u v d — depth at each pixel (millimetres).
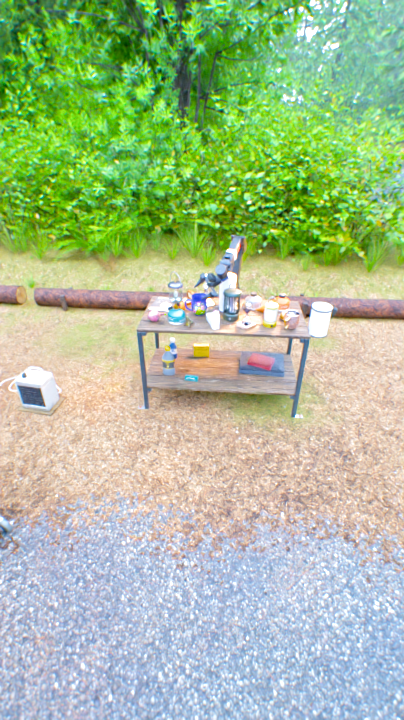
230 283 2199
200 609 1460
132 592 1510
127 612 1453
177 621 1428
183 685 1281
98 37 5386
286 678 1298
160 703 1246
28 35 7391
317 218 4152
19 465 2046
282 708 1240
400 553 1656
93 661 1334
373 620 1443
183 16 5770
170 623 1423
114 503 1847
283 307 2305
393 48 27840
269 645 1370
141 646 1366
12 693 1276
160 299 2454
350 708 1246
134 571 1577
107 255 4250
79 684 1287
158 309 2324
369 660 1345
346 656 1351
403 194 4035
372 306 3473
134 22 5530
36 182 4544
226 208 4080
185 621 1428
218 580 1547
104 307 3699
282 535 1711
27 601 1491
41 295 3669
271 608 1466
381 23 29303
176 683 1285
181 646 1365
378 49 30236
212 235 4450
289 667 1322
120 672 1309
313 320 3206
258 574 1568
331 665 1330
